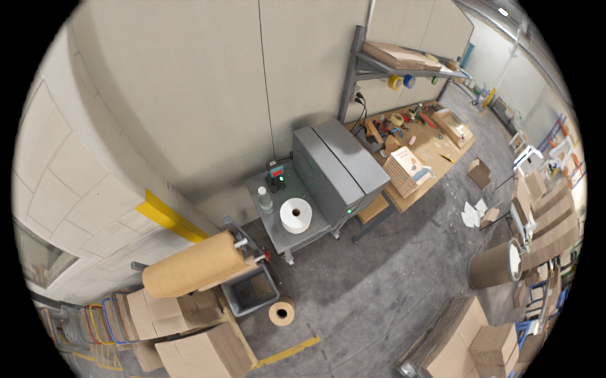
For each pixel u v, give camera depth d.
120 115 0.397
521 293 0.850
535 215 1.192
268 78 0.671
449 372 0.559
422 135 1.205
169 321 0.678
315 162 0.756
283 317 1.026
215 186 1.060
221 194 1.158
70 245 0.302
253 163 1.087
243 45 0.494
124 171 0.420
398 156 0.864
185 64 0.436
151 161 0.648
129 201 0.463
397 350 1.093
